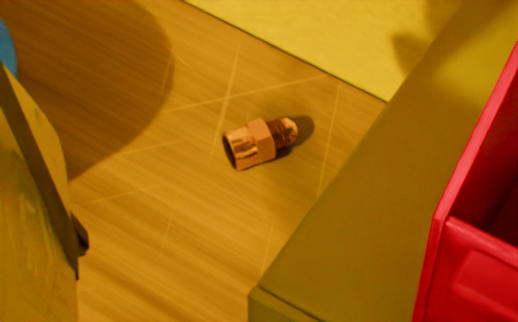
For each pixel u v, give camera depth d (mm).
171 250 647
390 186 370
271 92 700
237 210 660
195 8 733
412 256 357
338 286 352
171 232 653
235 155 657
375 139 378
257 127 662
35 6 733
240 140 658
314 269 355
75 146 681
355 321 347
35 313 321
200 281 638
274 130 664
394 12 645
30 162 321
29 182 337
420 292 319
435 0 621
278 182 669
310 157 677
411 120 382
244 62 711
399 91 388
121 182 669
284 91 700
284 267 356
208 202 662
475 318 314
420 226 362
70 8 732
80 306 630
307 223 363
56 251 350
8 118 303
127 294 634
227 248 648
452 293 286
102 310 629
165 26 725
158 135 685
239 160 658
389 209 365
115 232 653
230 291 635
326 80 704
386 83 690
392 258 357
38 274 329
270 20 708
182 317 627
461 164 290
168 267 642
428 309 323
